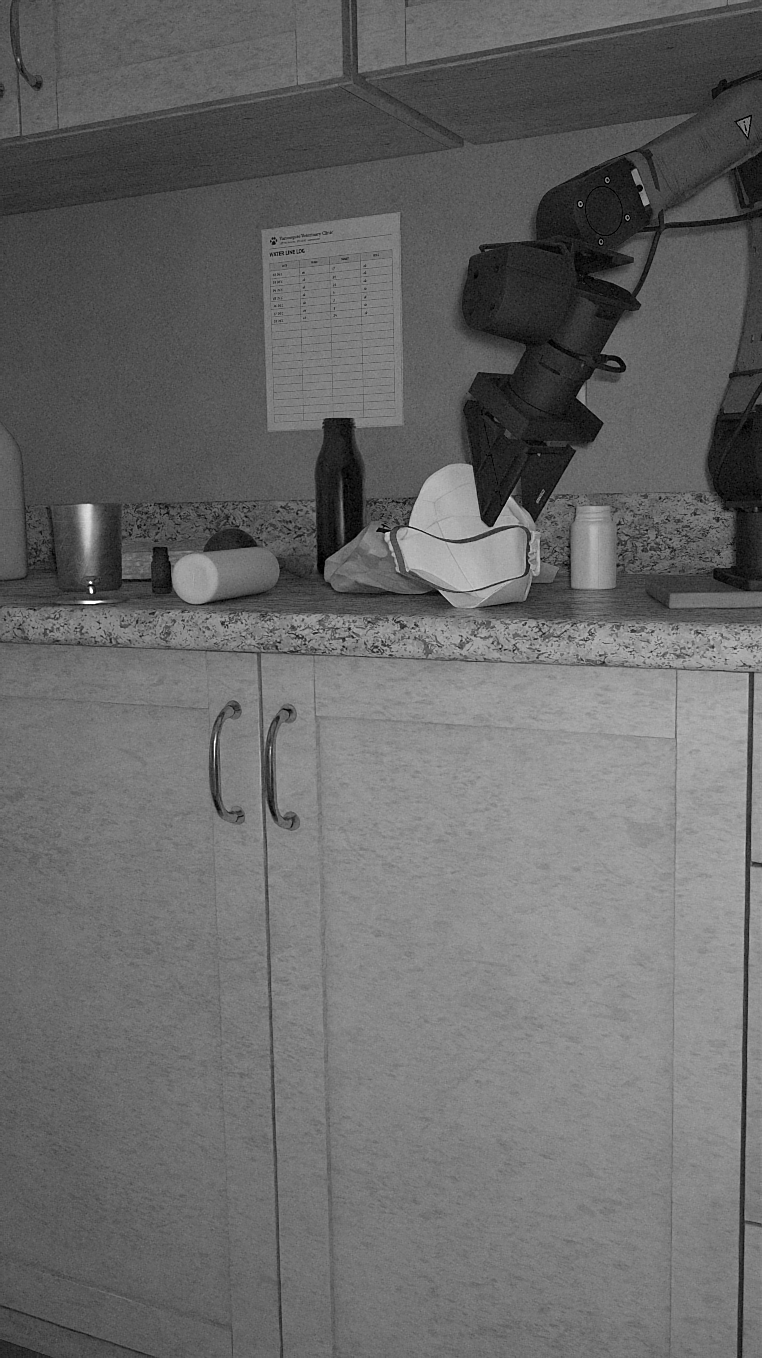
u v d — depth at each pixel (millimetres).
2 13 1606
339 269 1800
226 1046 1304
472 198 1707
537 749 1124
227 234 1877
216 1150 1336
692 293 1597
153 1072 1361
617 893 1108
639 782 1087
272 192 1837
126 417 1996
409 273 1760
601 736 1097
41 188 1875
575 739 1107
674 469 1634
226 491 1932
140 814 1326
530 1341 1200
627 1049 1121
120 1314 1413
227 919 1284
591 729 1092
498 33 1333
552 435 1097
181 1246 1373
